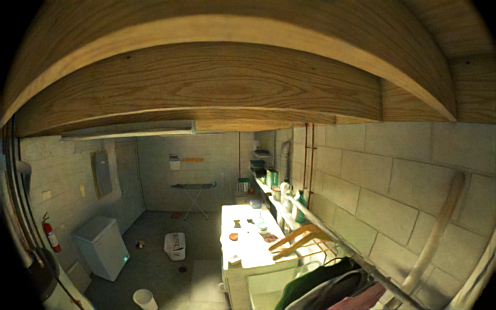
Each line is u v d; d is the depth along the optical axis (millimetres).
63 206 951
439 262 225
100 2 51
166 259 2086
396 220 528
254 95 499
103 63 354
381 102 624
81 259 969
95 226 1362
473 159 175
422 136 419
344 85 565
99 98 374
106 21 62
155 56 409
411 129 474
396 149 565
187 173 3908
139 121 770
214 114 863
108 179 2148
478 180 144
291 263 1262
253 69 487
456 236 192
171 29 93
